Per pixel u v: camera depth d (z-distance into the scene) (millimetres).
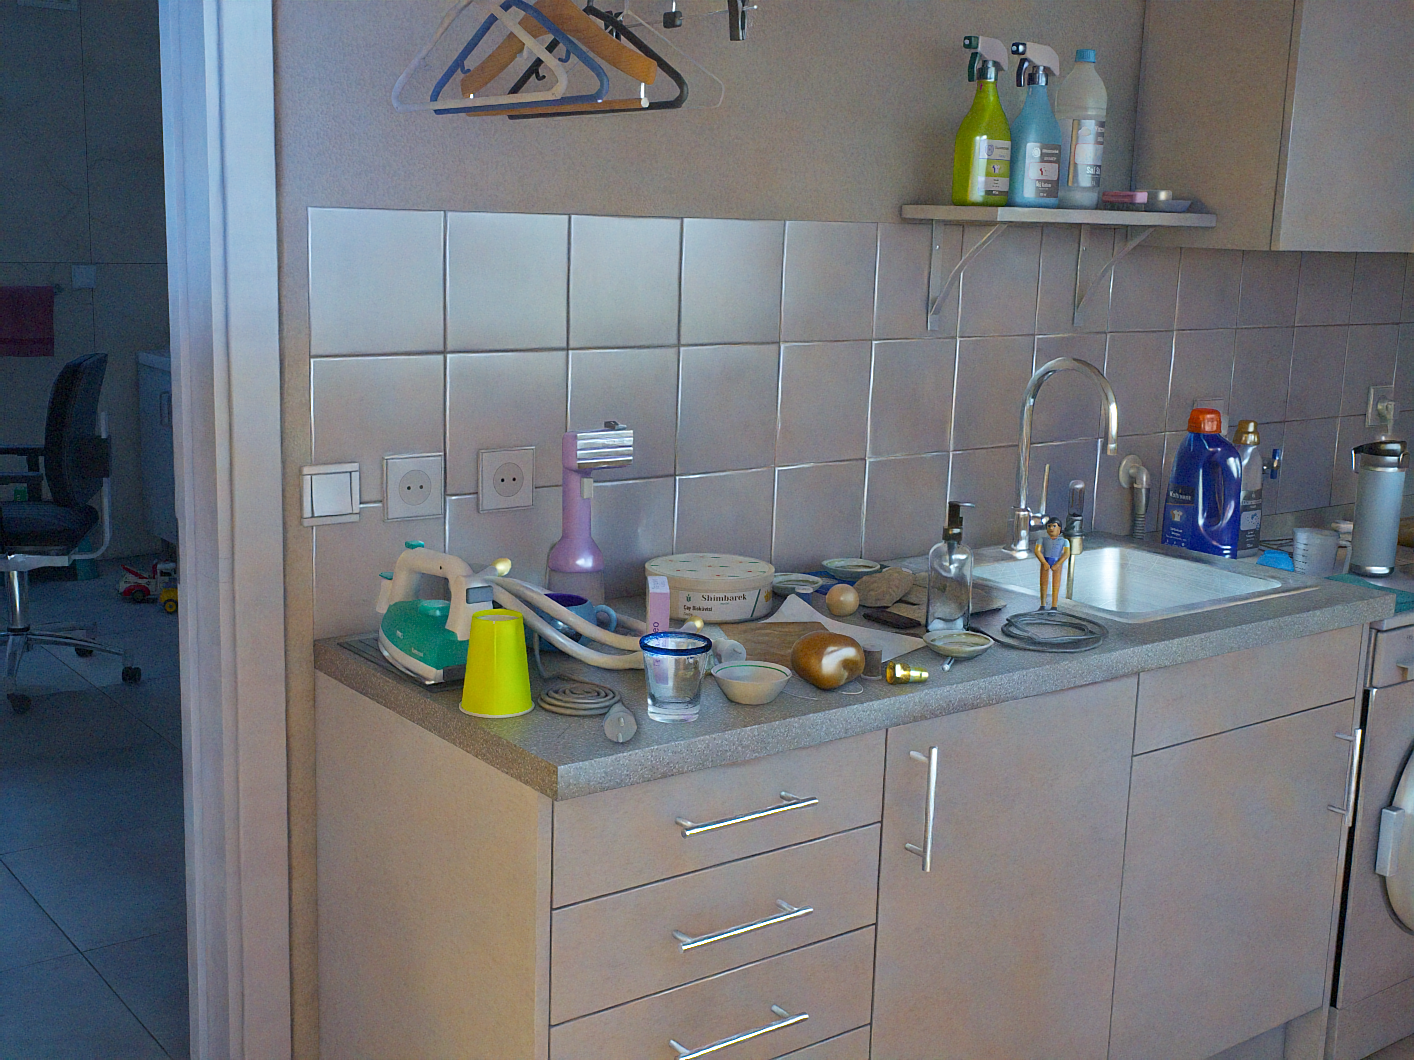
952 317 2910
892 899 2206
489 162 2310
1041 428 3101
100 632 5727
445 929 2034
